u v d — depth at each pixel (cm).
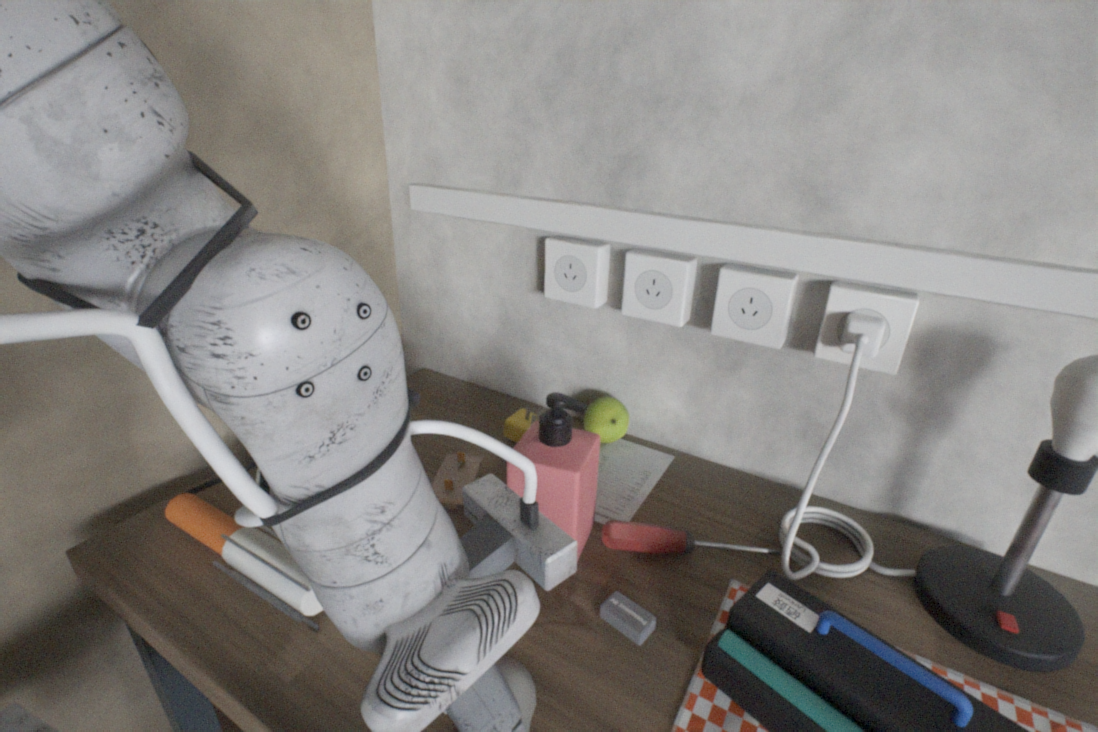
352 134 81.7
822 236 57.9
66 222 13.8
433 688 23.4
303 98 73.7
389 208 91.2
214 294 16.1
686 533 59.4
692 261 65.9
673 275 66.4
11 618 58.6
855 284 58.8
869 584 56.9
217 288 16.1
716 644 45.3
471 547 33.0
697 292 69.3
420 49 77.7
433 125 81.1
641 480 71.9
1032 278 49.7
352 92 79.9
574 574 57.1
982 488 60.1
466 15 72.2
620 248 72.6
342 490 20.8
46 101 12.3
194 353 16.3
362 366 19.1
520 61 70.6
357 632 26.1
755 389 69.8
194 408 17.0
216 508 59.1
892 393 61.6
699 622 52.1
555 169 73.4
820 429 67.2
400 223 91.5
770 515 66.4
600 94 66.8
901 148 53.4
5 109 11.9
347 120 80.4
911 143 52.8
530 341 86.0
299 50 71.7
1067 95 46.1
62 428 58.9
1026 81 47.1
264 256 16.7
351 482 20.9
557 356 84.3
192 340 16.2
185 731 69.5
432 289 93.0
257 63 67.5
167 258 18.5
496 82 73.4
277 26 68.5
